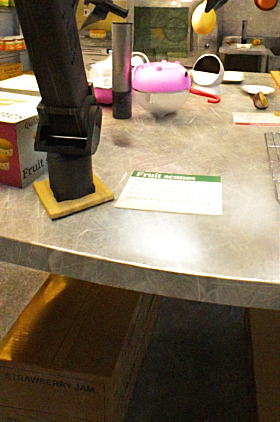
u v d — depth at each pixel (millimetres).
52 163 370
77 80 366
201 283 284
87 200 380
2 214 345
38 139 379
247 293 279
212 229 356
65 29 324
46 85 353
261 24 3135
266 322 702
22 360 510
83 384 499
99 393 498
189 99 953
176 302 898
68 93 360
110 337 563
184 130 690
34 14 303
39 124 387
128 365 587
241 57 3201
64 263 302
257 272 288
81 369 502
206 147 603
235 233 350
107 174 473
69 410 510
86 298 649
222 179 480
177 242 330
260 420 511
